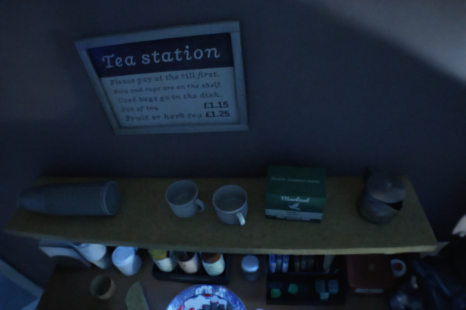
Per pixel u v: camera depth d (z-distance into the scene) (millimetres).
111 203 733
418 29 448
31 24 511
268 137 658
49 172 848
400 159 662
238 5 461
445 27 437
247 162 722
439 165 663
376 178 587
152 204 726
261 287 960
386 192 554
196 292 934
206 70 544
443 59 477
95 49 532
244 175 758
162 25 497
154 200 736
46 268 1540
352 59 504
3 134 748
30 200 686
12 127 723
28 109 670
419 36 456
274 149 682
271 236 617
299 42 495
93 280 984
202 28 478
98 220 704
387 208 545
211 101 593
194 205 656
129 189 775
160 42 512
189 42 507
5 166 857
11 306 1820
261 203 689
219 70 541
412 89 529
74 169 821
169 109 619
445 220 824
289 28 479
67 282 1042
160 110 623
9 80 612
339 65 516
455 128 580
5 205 1051
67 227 696
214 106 601
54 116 678
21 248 1371
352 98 562
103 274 998
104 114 658
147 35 495
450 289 611
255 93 579
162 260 925
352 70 519
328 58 509
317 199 567
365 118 592
